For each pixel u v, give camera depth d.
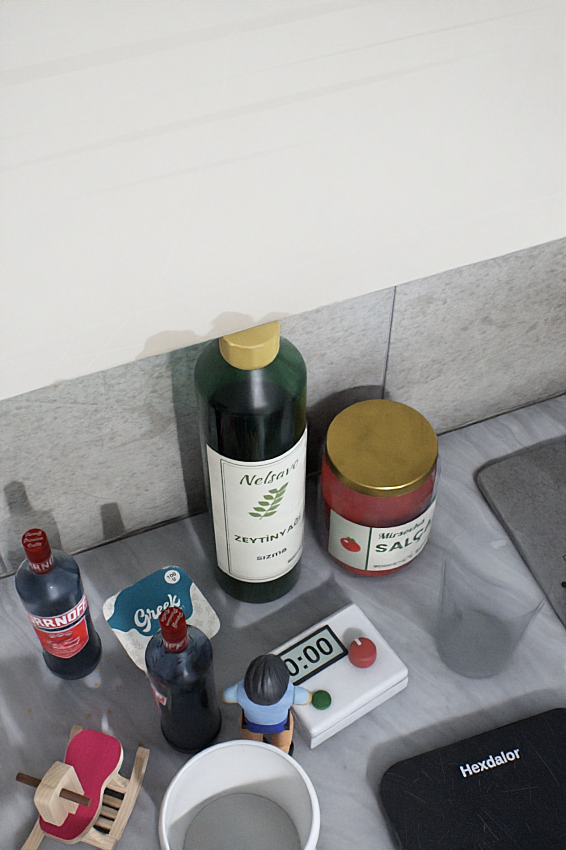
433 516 0.815
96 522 0.778
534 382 0.862
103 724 0.713
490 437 0.862
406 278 0.176
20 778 0.600
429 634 0.754
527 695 0.725
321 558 0.792
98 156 0.135
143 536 0.804
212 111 0.136
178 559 0.792
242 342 0.575
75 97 0.127
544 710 0.718
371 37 0.137
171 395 0.702
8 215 0.137
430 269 0.177
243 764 0.618
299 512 0.703
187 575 0.724
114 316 0.157
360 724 0.713
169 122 0.135
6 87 0.123
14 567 0.782
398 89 0.145
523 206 0.174
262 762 0.614
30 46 0.120
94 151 0.134
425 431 0.720
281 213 0.154
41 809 0.593
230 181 0.146
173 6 0.123
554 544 0.790
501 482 0.825
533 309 0.785
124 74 0.128
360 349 0.742
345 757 0.699
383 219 0.163
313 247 0.162
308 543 0.800
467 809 0.660
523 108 0.157
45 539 0.620
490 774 0.673
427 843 0.647
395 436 0.718
